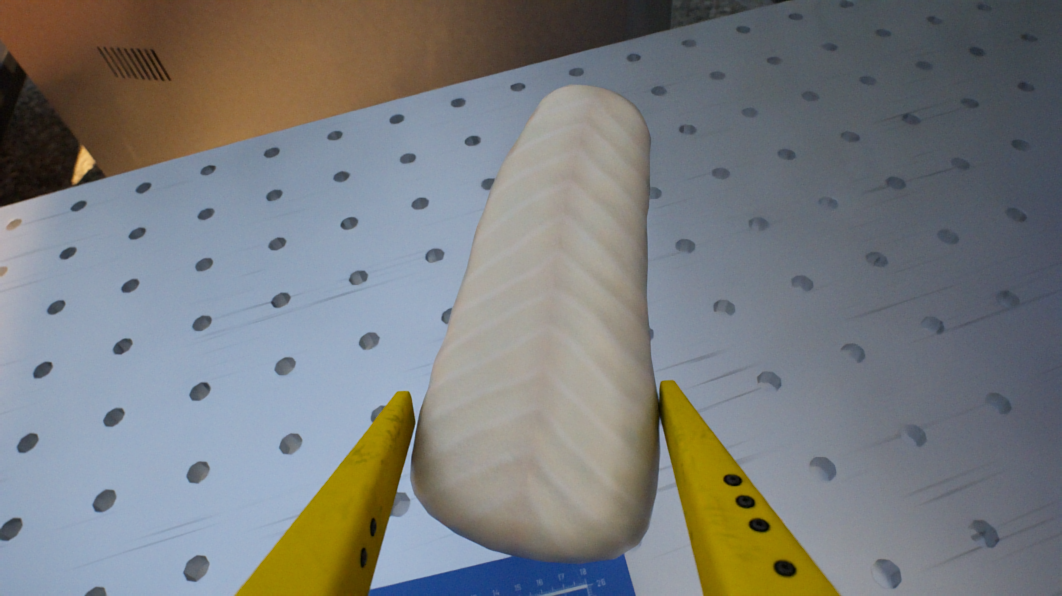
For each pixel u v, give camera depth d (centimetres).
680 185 44.0
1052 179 41.3
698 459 13.5
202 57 101.4
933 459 30.8
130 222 47.0
